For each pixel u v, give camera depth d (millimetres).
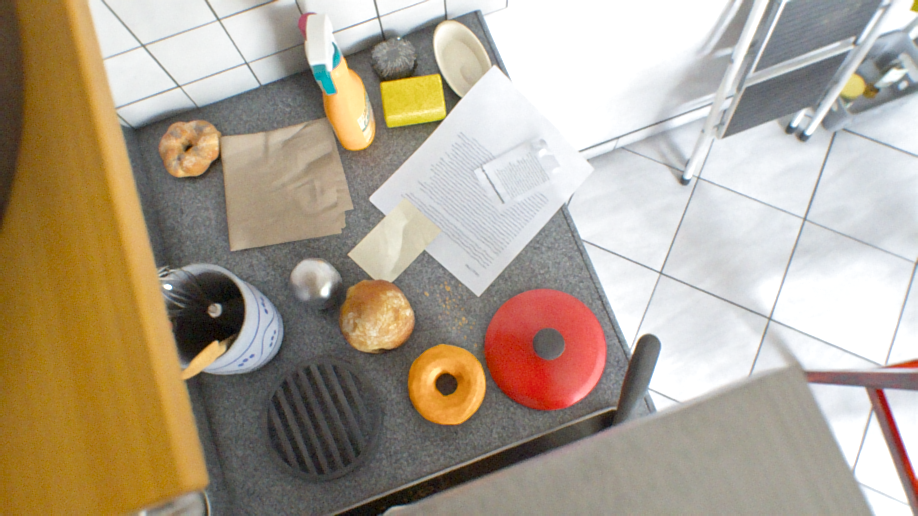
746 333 1702
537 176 925
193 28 827
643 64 1409
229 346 749
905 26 1772
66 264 247
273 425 857
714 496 226
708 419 244
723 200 1797
